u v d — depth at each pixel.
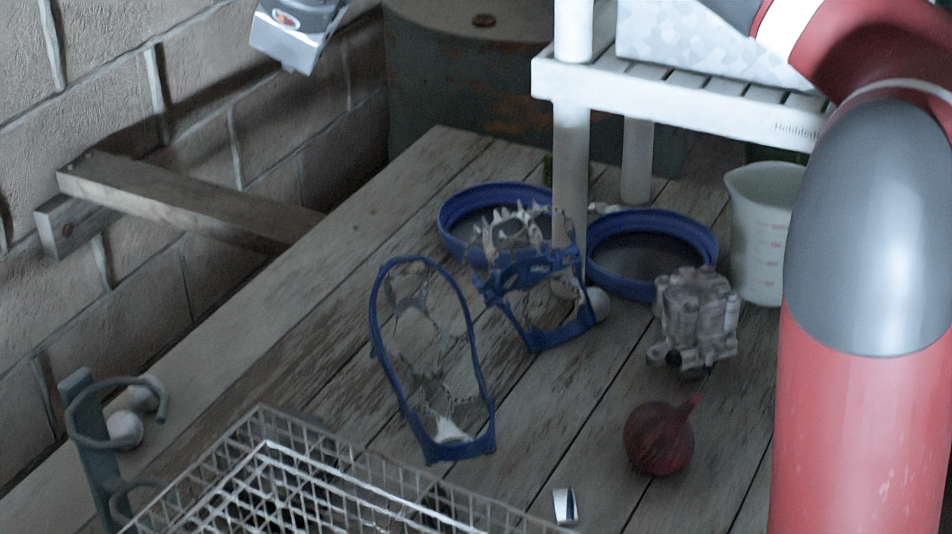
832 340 0.556
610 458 1.156
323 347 1.323
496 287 1.076
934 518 0.596
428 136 1.766
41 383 1.873
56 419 1.938
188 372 1.286
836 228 0.541
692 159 3.322
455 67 1.773
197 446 1.181
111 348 2.036
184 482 1.135
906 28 0.635
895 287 0.530
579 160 1.288
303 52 0.877
